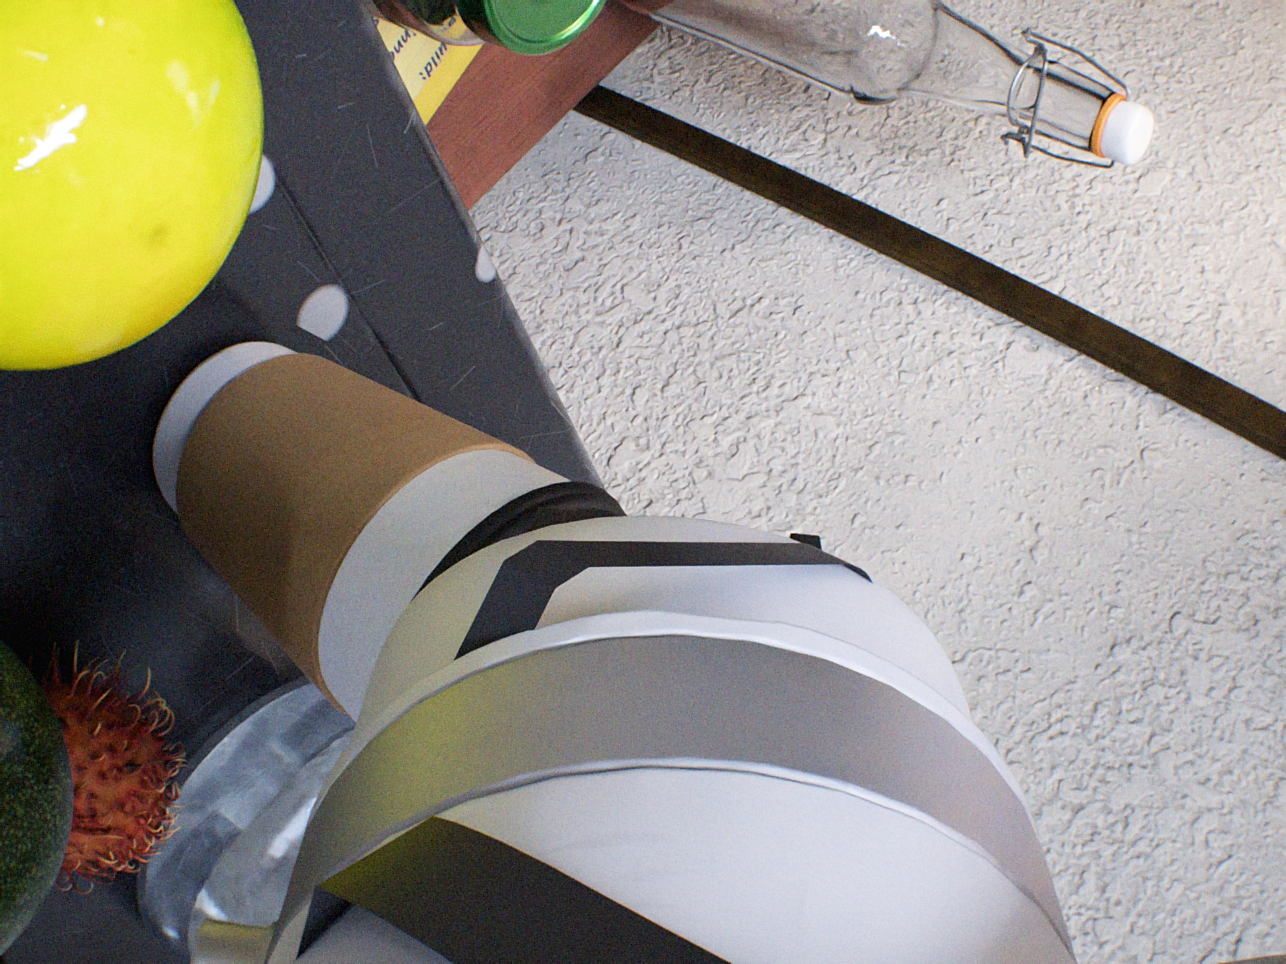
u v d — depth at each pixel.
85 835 0.306
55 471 0.308
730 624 0.138
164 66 0.203
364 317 0.359
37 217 0.197
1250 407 0.619
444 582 0.184
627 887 0.104
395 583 0.269
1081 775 0.567
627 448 0.696
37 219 0.197
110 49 0.196
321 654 0.284
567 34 0.547
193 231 0.215
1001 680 0.596
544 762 0.120
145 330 0.227
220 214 0.219
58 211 0.197
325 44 0.309
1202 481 0.618
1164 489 0.621
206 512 0.305
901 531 0.641
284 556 0.286
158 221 0.208
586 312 0.744
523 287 0.762
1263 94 0.718
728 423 0.690
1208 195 0.693
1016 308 0.674
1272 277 0.661
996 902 0.116
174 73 0.204
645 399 0.708
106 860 0.315
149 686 0.337
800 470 0.668
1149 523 0.615
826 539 0.648
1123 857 0.546
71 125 0.194
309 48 0.307
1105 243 0.693
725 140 0.769
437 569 0.265
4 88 0.190
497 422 0.417
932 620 0.617
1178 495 0.618
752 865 0.107
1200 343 0.653
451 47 0.683
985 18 0.788
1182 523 0.611
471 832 0.110
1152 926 0.530
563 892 0.103
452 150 0.726
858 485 0.658
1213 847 0.539
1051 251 0.698
